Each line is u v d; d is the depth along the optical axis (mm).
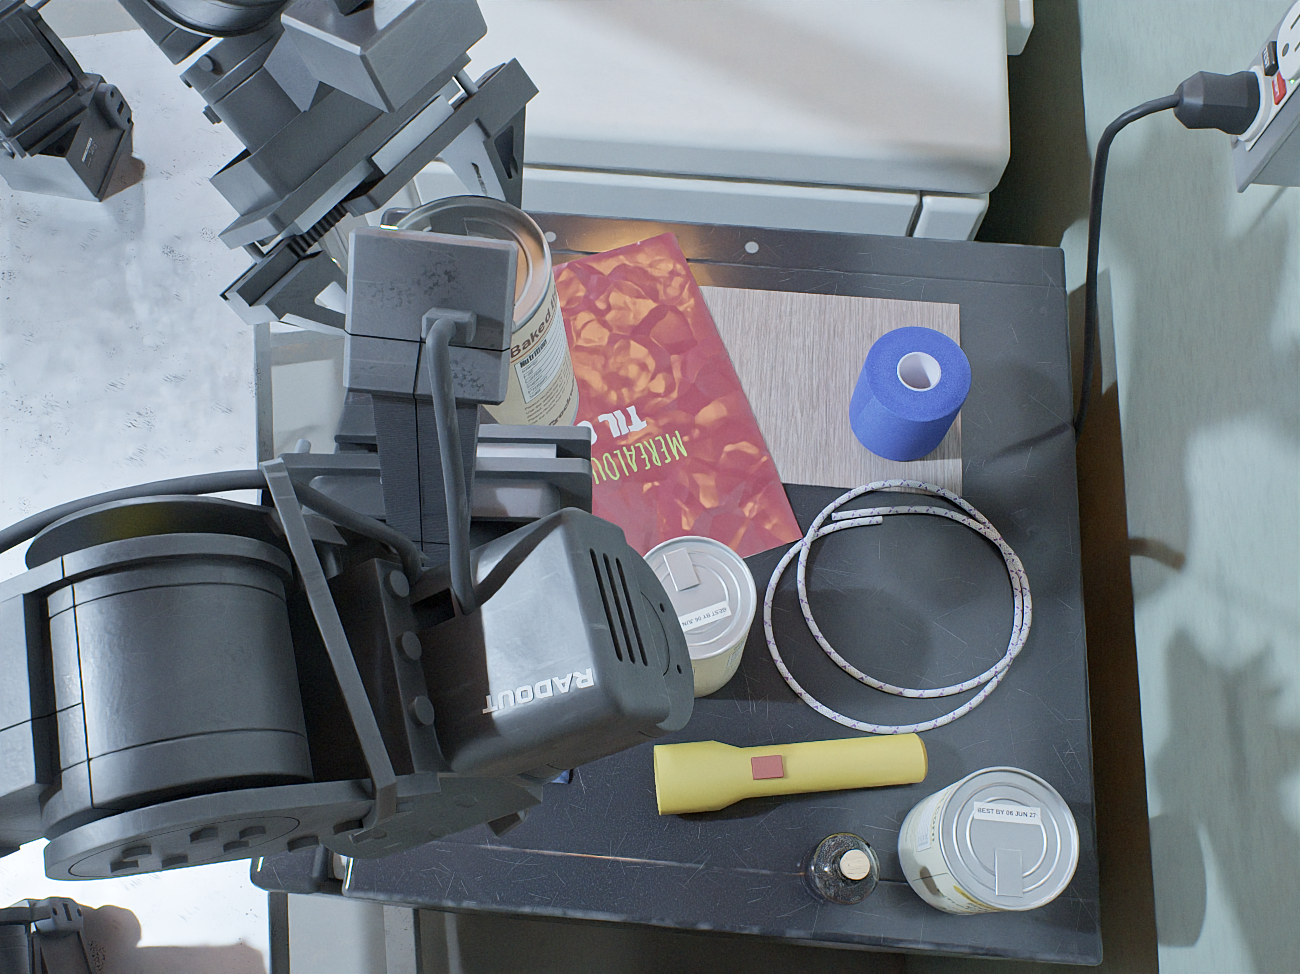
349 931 1487
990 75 927
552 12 953
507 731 277
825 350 845
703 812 727
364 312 290
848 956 1473
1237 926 639
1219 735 677
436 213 478
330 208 422
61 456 982
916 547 791
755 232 885
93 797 231
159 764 233
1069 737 743
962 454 816
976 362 843
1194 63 788
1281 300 644
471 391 297
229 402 1000
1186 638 731
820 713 749
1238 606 666
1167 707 751
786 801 729
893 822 724
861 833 722
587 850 719
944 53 936
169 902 849
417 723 278
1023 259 875
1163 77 842
